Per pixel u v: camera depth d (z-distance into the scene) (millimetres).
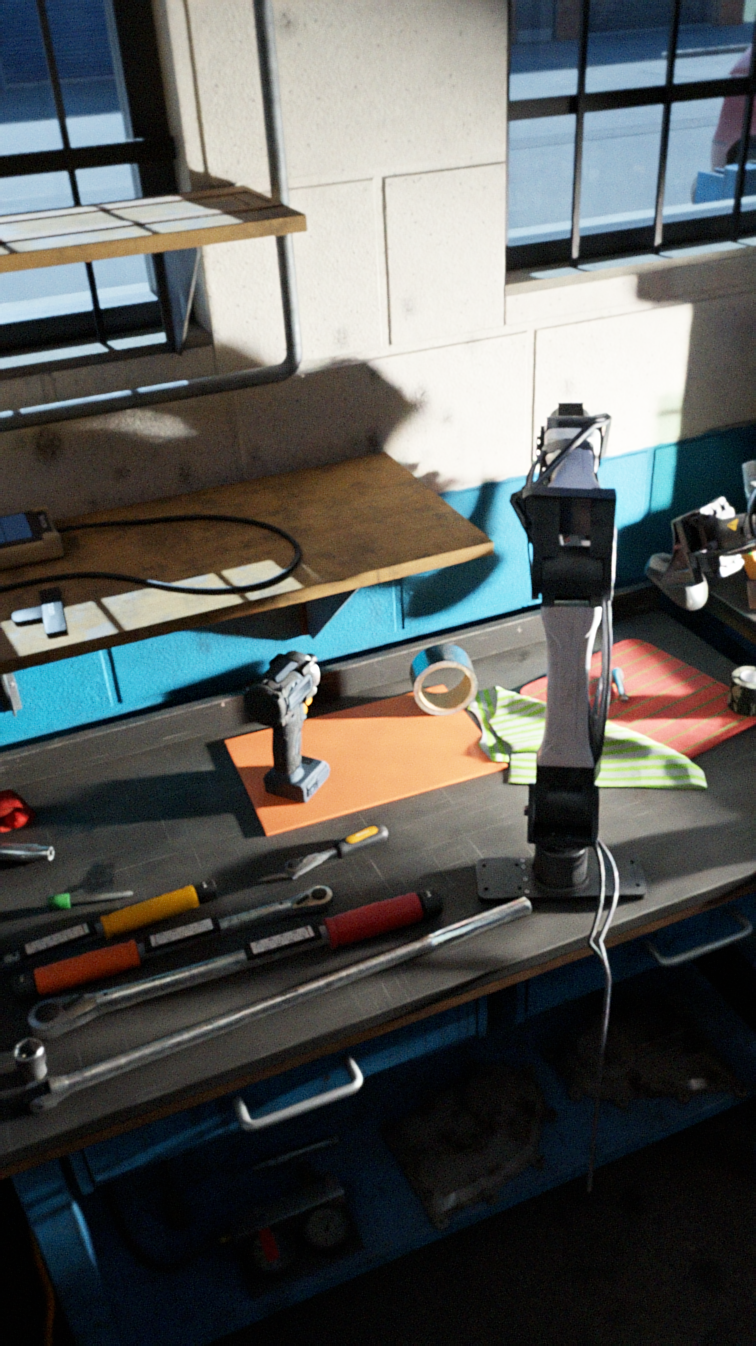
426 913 1281
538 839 1284
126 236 1099
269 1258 1532
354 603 1684
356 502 1431
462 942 1266
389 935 1281
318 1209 1616
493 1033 1900
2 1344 1739
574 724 1249
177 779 1546
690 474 1823
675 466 1802
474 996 1242
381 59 1317
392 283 1459
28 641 1173
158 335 1401
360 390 1515
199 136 1282
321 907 1297
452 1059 1860
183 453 1459
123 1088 1123
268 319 1417
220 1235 1599
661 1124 1739
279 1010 1187
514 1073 1807
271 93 1226
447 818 1449
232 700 1624
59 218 1197
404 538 1336
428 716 1637
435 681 1722
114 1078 1134
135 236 1098
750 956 2067
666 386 1716
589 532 1250
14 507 1405
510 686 1701
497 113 1404
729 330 1711
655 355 1679
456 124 1390
